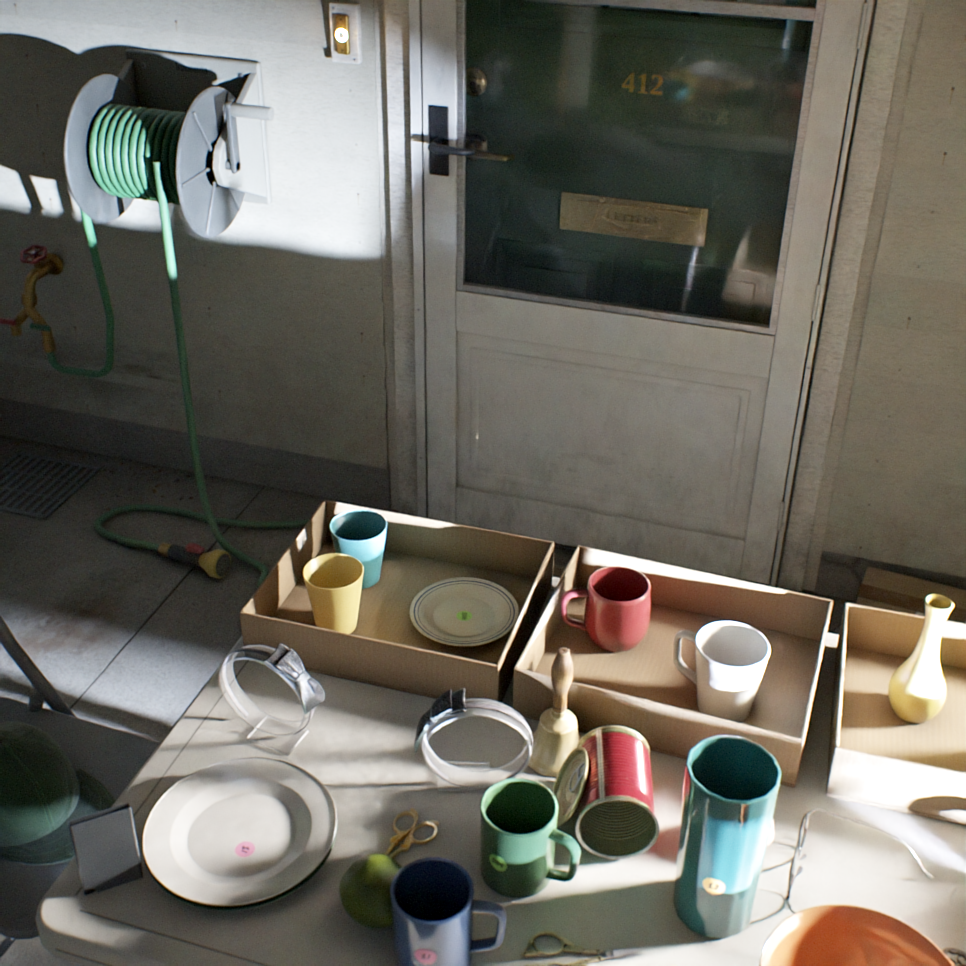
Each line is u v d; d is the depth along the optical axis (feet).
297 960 4.263
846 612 5.470
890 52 7.821
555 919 4.411
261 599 5.602
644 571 5.801
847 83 7.923
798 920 4.143
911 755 5.070
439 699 4.761
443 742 5.127
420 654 5.238
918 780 4.744
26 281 10.399
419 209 9.260
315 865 4.498
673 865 4.614
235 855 4.580
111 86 9.110
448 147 8.764
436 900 4.324
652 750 5.095
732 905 4.257
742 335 8.969
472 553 6.056
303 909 4.436
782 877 4.576
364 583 5.919
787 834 4.744
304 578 5.509
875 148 8.127
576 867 4.385
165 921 4.391
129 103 9.358
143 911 4.426
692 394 9.358
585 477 10.013
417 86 8.798
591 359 9.475
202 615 9.665
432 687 5.312
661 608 5.843
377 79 9.012
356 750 5.085
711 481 9.675
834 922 4.182
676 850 4.673
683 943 4.335
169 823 4.669
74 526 10.651
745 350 9.019
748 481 9.575
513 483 10.259
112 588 9.939
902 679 5.162
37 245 10.472
